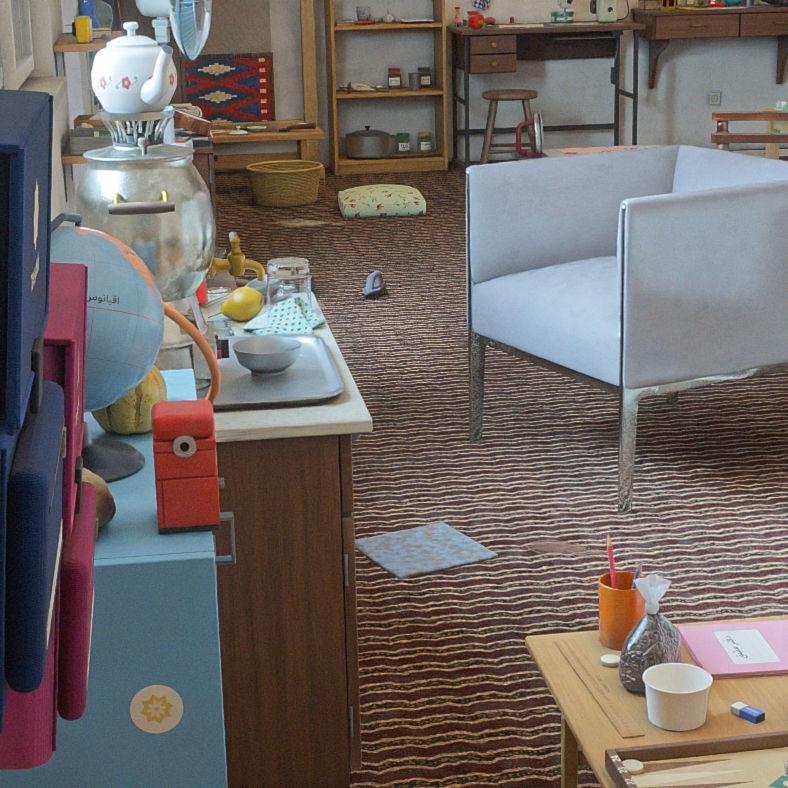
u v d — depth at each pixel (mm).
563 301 3959
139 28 7366
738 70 9614
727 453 4252
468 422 4568
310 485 2468
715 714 2212
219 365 2749
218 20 8969
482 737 2805
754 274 3836
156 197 2501
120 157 2508
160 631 1576
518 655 3114
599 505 3899
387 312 5882
